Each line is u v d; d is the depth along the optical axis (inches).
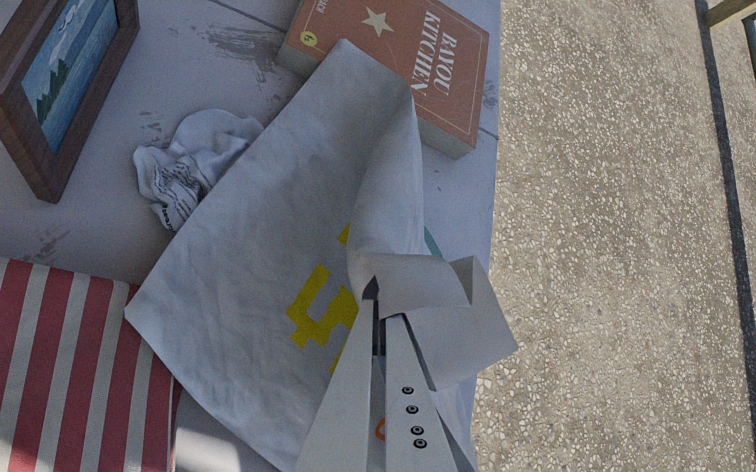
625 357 64.23
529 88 72.45
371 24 22.09
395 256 8.40
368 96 20.22
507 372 56.66
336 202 19.52
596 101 78.15
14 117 11.93
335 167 19.75
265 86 20.92
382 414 17.56
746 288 79.74
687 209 79.53
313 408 16.82
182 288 15.30
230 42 20.98
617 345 64.27
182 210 17.44
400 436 5.38
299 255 18.67
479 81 23.46
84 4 14.67
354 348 7.08
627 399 62.31
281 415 16.33
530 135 69.36
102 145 17.96
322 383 17.38
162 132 18.85
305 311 18.24
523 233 63.45
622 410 61.38
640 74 86.36
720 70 99.96
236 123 19.18
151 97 19.10
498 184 64.28
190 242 16.30
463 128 22.14
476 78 23.45
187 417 16.36
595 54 82.40
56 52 13.93
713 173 86.24
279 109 20.82
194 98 19.69
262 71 21.08
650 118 83.17
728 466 65.83
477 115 22.71
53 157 15.56
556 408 57.75
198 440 16.26
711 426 66.88
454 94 22.58
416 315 9.62
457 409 15.31
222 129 19.58
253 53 21.20
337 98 20.33
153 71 19.44
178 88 19.58
